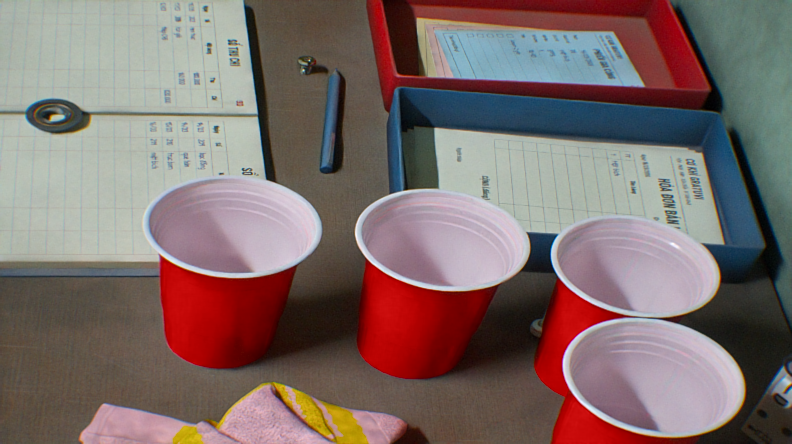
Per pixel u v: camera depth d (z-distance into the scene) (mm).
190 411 858
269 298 833
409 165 1053
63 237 943
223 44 1127
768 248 1034
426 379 902
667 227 867
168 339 885
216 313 831
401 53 1164
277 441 798
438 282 915
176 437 829
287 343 910
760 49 1068
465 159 1065
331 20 1193
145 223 811
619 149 1099
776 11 1041
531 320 953
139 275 937
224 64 1107
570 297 834
